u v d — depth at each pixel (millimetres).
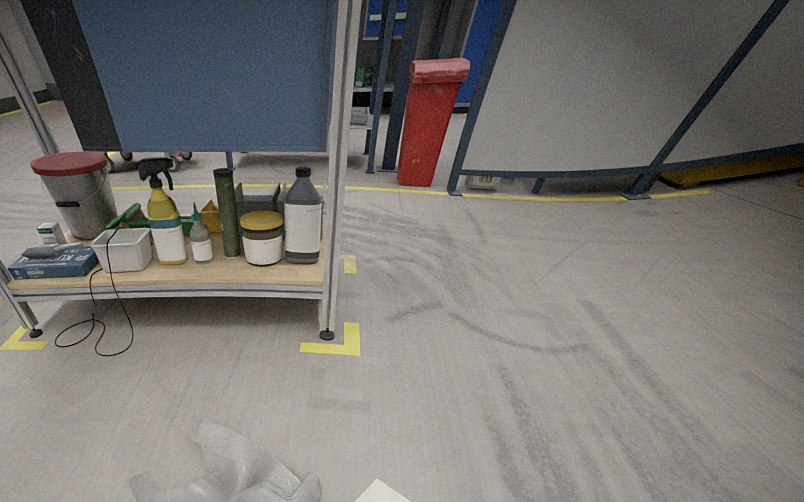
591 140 1892
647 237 1703
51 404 1008
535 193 2130
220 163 2540
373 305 1275
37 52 4033
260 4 621
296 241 999
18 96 1095
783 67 1749
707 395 1019
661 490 822
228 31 645
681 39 1675
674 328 1230
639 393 1027
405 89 2065
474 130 1887
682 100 1798
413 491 827
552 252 1612
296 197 902
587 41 1667
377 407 977
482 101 1795
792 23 1669
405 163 2078
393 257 1521
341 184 782
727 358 1120
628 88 1765
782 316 1246
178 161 2608
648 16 1630
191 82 698
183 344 1149
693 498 808
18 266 1047
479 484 837
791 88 1794
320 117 721
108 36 669
